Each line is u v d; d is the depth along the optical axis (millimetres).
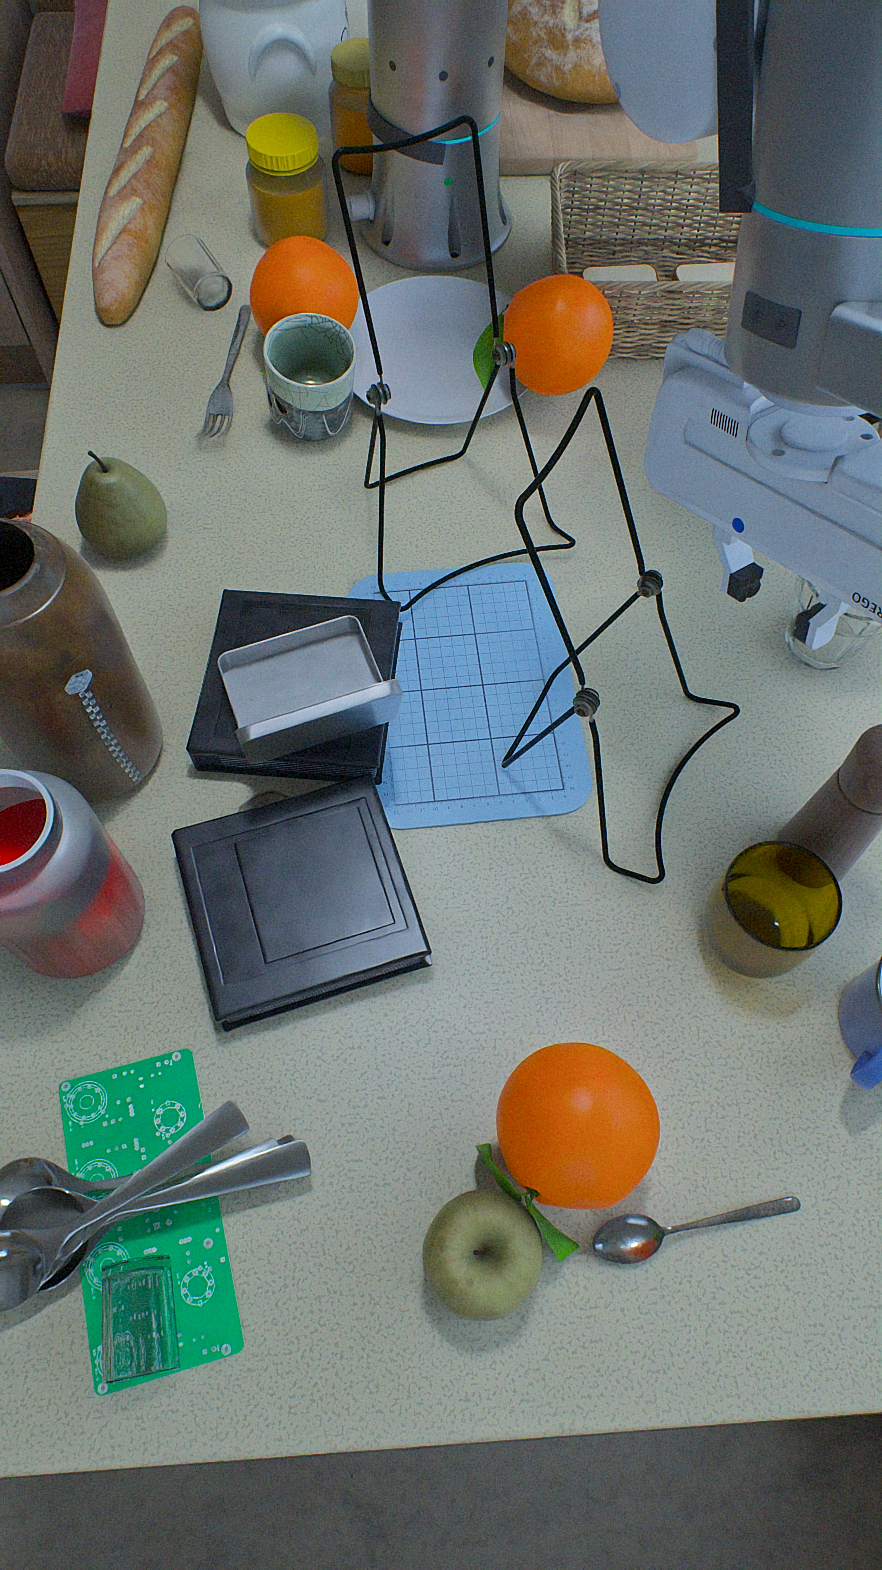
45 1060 701
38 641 610
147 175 1047
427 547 901
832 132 381
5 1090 692
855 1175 677
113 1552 1184
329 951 702
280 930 707
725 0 399
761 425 521
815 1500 1217
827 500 504
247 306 1026
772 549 545
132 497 836
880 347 405
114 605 868
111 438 951
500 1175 619
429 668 842
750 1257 654
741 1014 723
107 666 667
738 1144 684
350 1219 660
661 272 1058
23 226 1691
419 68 901
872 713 833
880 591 499
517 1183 671
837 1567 1189
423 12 861
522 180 1126
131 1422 609
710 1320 638
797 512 520
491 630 859
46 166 1601
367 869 727
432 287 1025
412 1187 669
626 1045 712
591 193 1017
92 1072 698
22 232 1750
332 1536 1194
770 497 530
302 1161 647
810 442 502
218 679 797
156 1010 717
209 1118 641
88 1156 673
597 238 1054
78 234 1075
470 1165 675
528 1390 619
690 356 549
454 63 897
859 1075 647
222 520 910
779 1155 681
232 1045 707
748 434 517
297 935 706
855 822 674
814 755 815
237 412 968
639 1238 655
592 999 726
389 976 723
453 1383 620
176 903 752
